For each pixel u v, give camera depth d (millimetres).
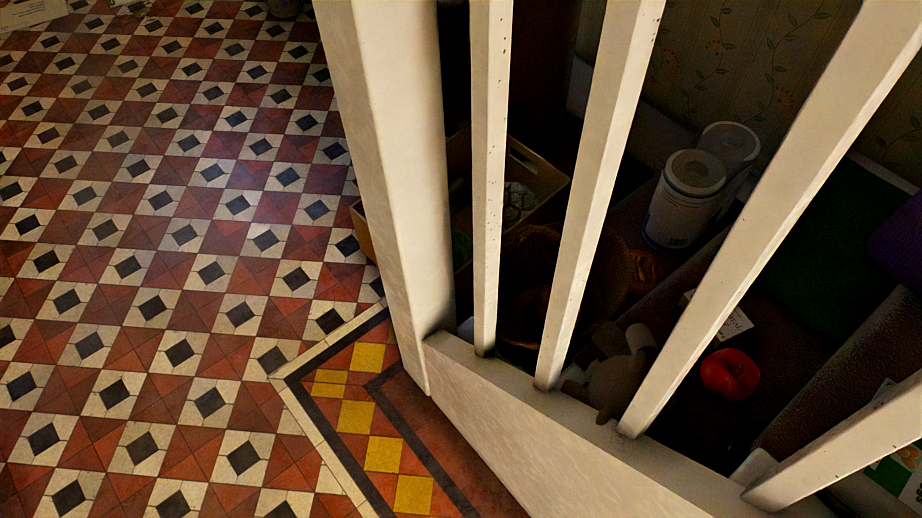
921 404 312
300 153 1668
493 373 851
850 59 245
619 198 1554
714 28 1225
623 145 416
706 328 422
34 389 1285
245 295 1409
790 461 441
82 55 1937
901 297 724
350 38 552
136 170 1644
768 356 887
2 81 1871
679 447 815
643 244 1238
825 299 892
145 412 1251
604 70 362
